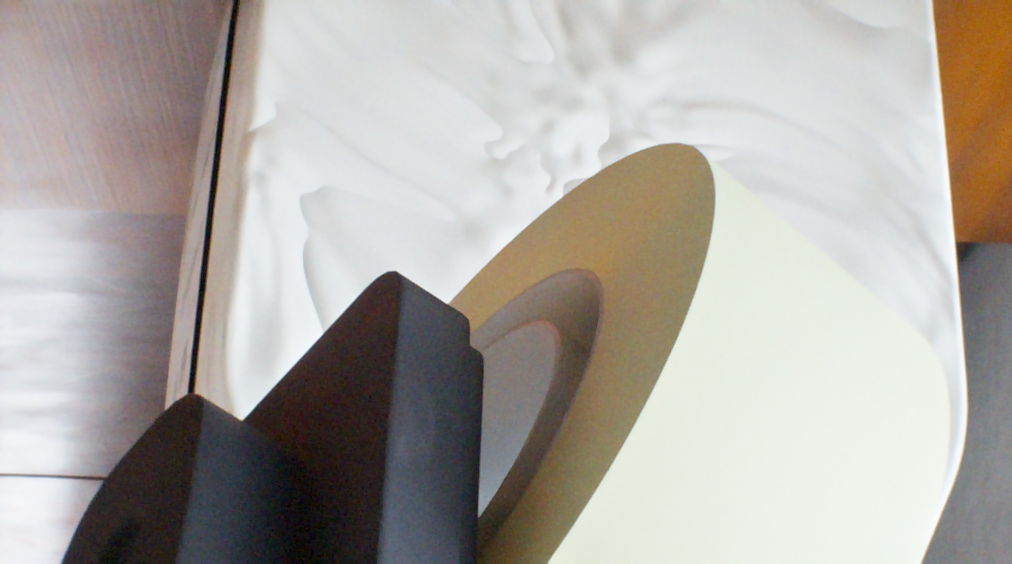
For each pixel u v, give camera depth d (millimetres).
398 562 116
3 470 861
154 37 417
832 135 326
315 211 307
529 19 322
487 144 315
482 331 159
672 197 141
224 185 332
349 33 315
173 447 129
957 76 424
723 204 135
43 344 704
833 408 129
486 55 319
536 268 157
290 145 309
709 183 137
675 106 322
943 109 439
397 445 123
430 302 135
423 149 313
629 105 321
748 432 125
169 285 647
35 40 418
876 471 129
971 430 605
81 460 842
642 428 122
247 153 308
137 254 623
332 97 312
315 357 140
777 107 326
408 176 311
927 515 130
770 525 124
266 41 313
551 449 130
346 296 304
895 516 129
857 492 128
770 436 126
